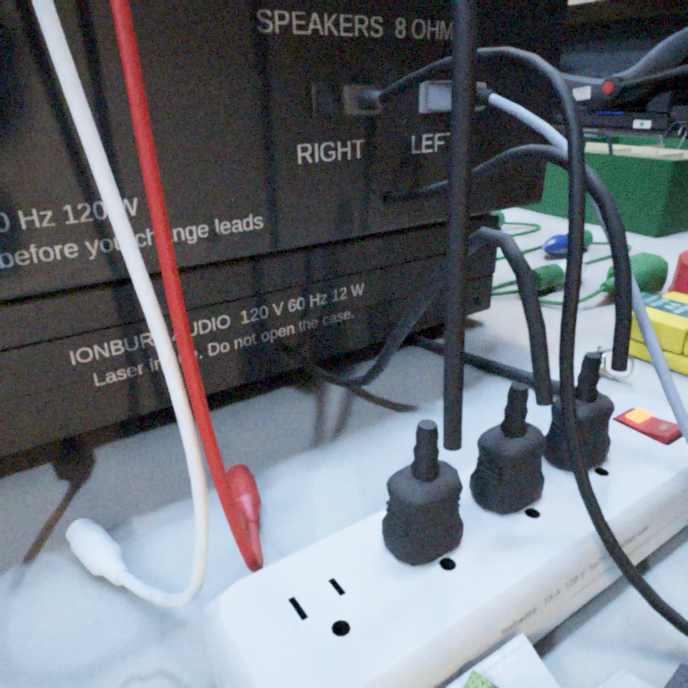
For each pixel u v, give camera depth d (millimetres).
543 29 295
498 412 301
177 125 209
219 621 149
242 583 160
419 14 250
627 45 2360
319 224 259
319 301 317
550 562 166
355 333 340
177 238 223
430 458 157
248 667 136
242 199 233
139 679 167
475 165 301
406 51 253
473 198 309
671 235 642
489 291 398
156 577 202
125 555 212
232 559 209
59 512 233
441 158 286
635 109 2169
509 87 295
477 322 416
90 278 210
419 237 343
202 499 153
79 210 200
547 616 170
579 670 168
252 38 213
